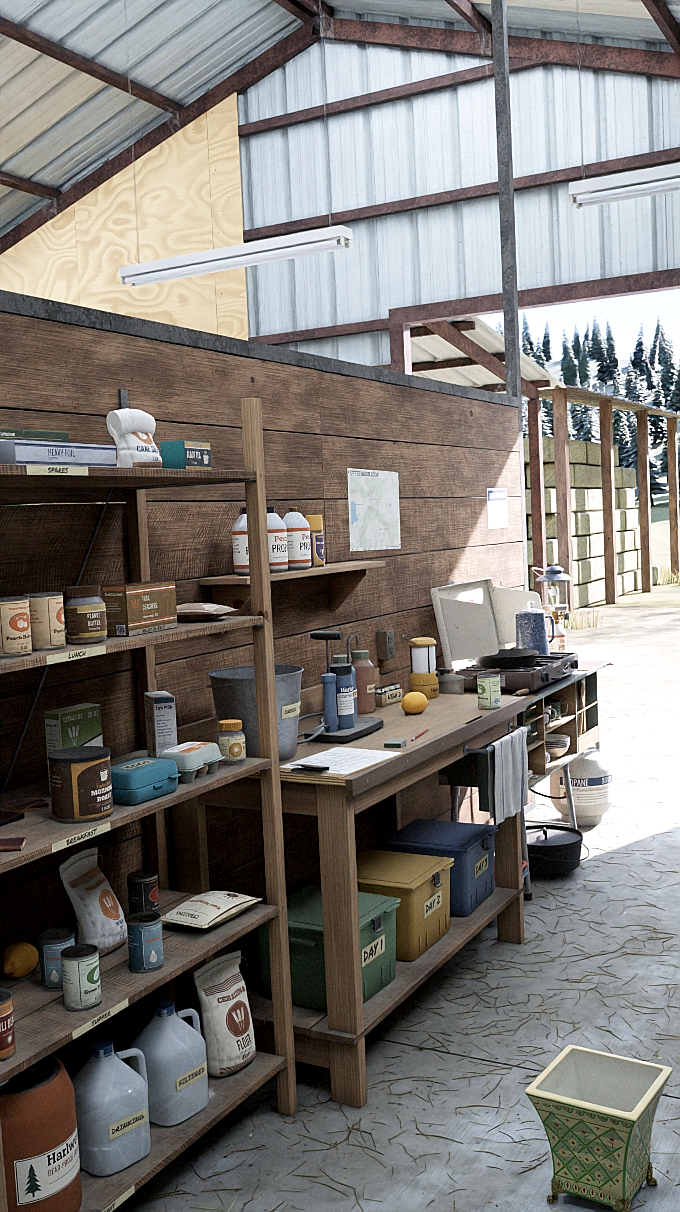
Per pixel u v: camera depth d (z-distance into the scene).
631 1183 2.430
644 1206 2.457
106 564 2.934
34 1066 2.278
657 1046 3.192
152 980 2.432
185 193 7.846
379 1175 2.627
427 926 3.458
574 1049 2.642
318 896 3.297
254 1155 2.735
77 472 2.226
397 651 4.439
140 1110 2.437
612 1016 3.396
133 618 2.451
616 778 6.388
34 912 2.696
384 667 4.339
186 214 7.857
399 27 6.981
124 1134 2.407
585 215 6.601
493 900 3.889
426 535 4.688
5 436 2.277
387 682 4.361
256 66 7.488
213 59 7.469
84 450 2.312
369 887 3.419
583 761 5.415
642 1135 2.461
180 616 2.723
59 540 2.782
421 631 4.637
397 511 4.444
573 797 5.418
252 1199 2.553
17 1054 2.109
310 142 7.420
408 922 3.369
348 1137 2.794
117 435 2.492
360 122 7.235
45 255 8.495
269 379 3.630
